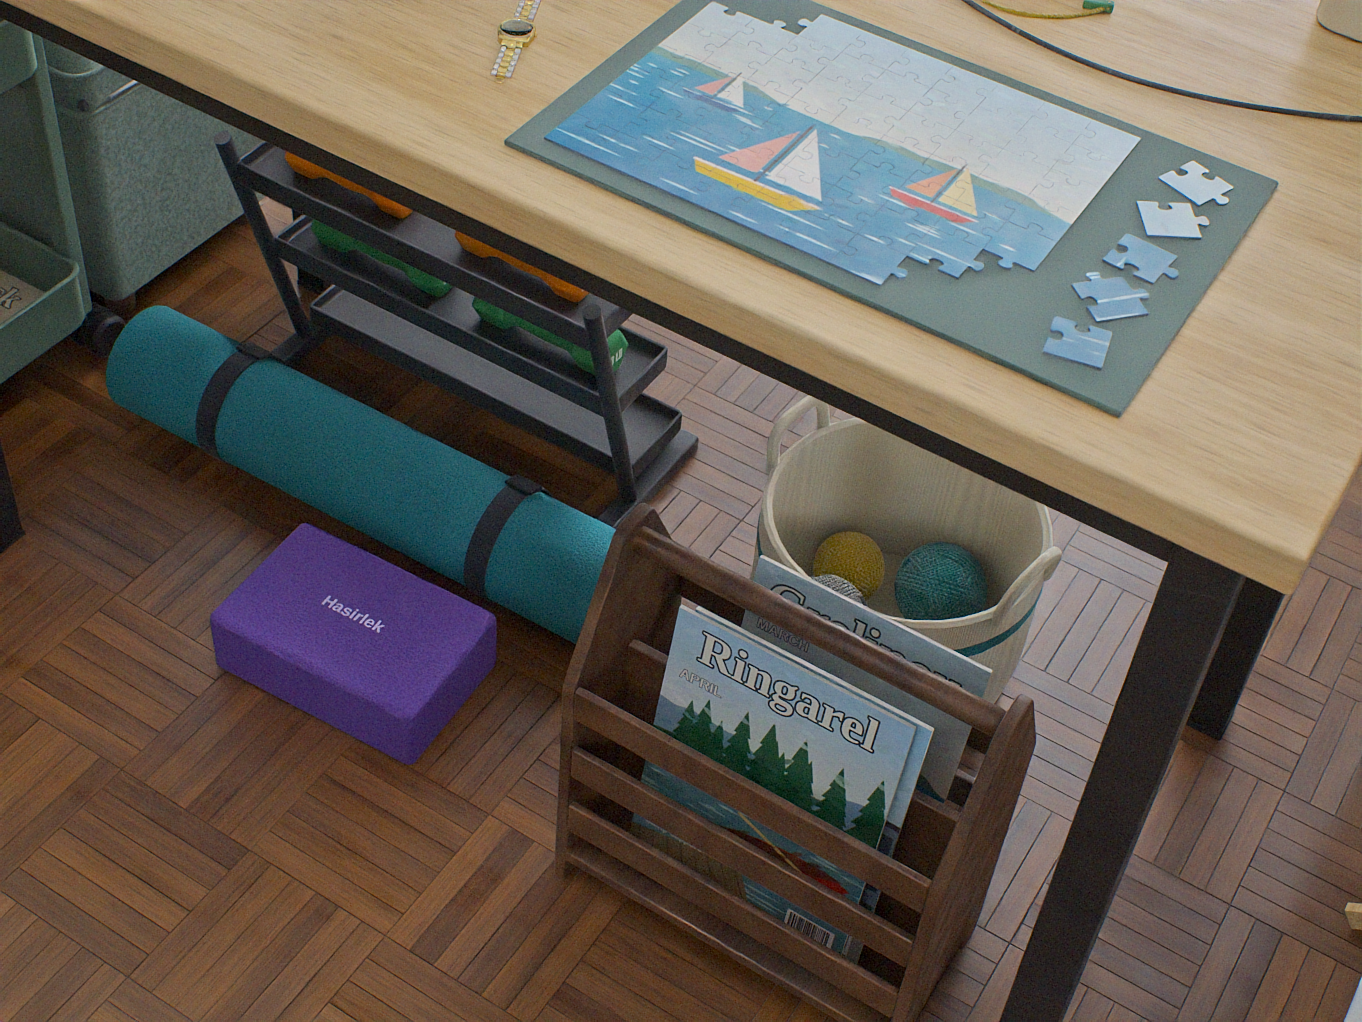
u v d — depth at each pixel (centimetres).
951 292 108.9
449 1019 156.2
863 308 108.0
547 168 115.3
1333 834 176.5
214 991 156.3
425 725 172.3
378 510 186.1
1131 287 110.5
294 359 210.6
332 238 197.3
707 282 108.6
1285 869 173.2
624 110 119.1
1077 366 105.0
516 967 160.1
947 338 106.2
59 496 194.6
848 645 139.4
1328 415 104.5
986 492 184.8
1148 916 168.5
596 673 151.0
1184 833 175.3
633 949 162.2
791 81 122.9
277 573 179.4
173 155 206.9
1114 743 116.2
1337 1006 163.5
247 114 127.8
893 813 147.2
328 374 210.9
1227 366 106.8
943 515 190.6
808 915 155.7
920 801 145.8
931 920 140.0
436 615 177.2
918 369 104.6
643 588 152.3
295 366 211.4
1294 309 111.0
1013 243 112.3
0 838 165.2
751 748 151.0
